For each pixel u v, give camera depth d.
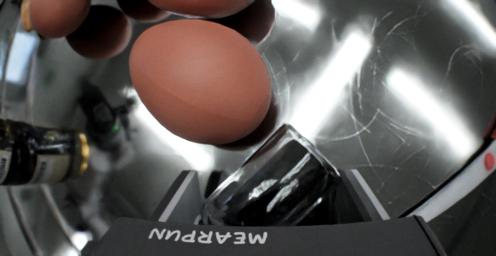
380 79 0.153
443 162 0.136
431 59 0.148
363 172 0.145
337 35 0.163
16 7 0.252
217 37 0.115
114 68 0.187
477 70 0.140
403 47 0.153
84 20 0.194
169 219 0.095
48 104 0.196
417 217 0.067
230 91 0.113
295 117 0.158
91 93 0.187
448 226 0.127
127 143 0.173
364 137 0.148
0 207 0.191
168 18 0.187
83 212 0.170
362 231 0.066
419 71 0.149
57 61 0.203
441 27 0.150
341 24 0.163
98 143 0.178
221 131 0.121
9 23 0.247
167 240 0.067
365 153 0.147
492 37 0.140
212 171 0.160
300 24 0.168
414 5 0.157
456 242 0.123
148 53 0.117
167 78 0.111
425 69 0.148
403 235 0.061
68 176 0.178
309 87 0.159
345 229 0.067
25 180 0.187
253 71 0.118
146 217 0.161
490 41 0.140
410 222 0.065
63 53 0.203
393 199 0.138
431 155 0.138
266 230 0.070
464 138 0.135
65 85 0.195
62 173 0.180
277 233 0.069
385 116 0.148
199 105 0.112
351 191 0.111
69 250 0.167
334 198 0.145
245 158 0.158
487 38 0.141
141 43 0.123
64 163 0.181
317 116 0.155
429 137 0.140
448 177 0.133
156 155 0.168
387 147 0.145
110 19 0.199
